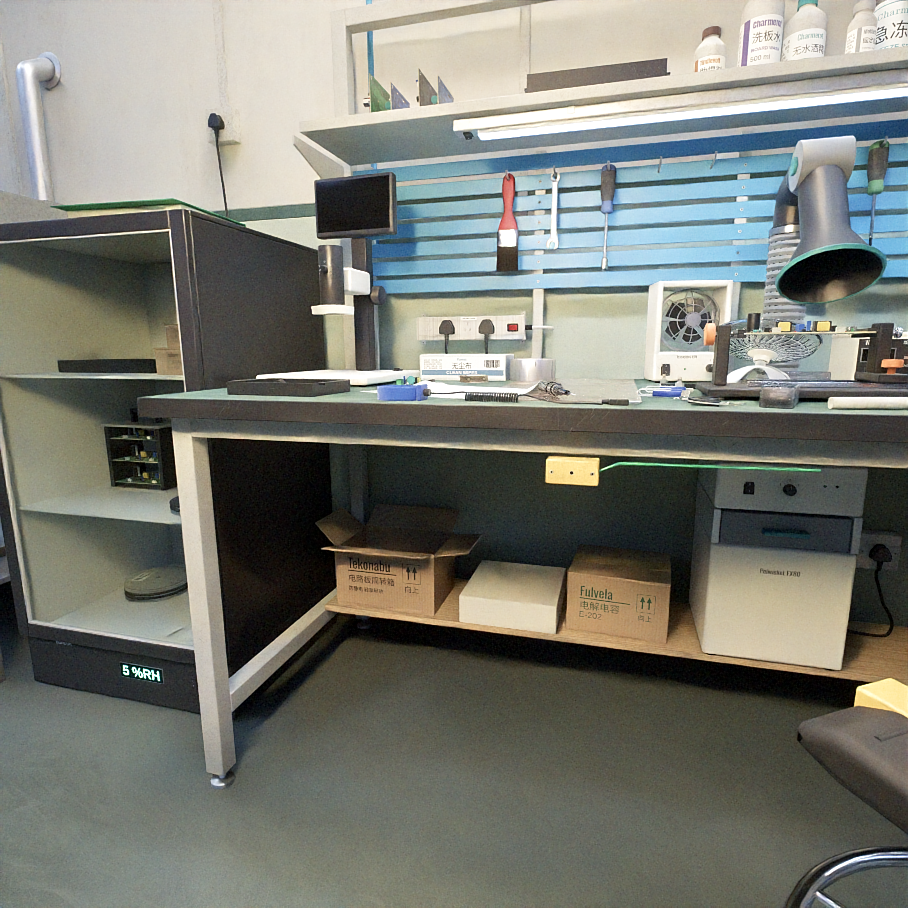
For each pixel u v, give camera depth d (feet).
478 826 3.336
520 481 5.193
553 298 4.820
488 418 2.554
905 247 3.947
